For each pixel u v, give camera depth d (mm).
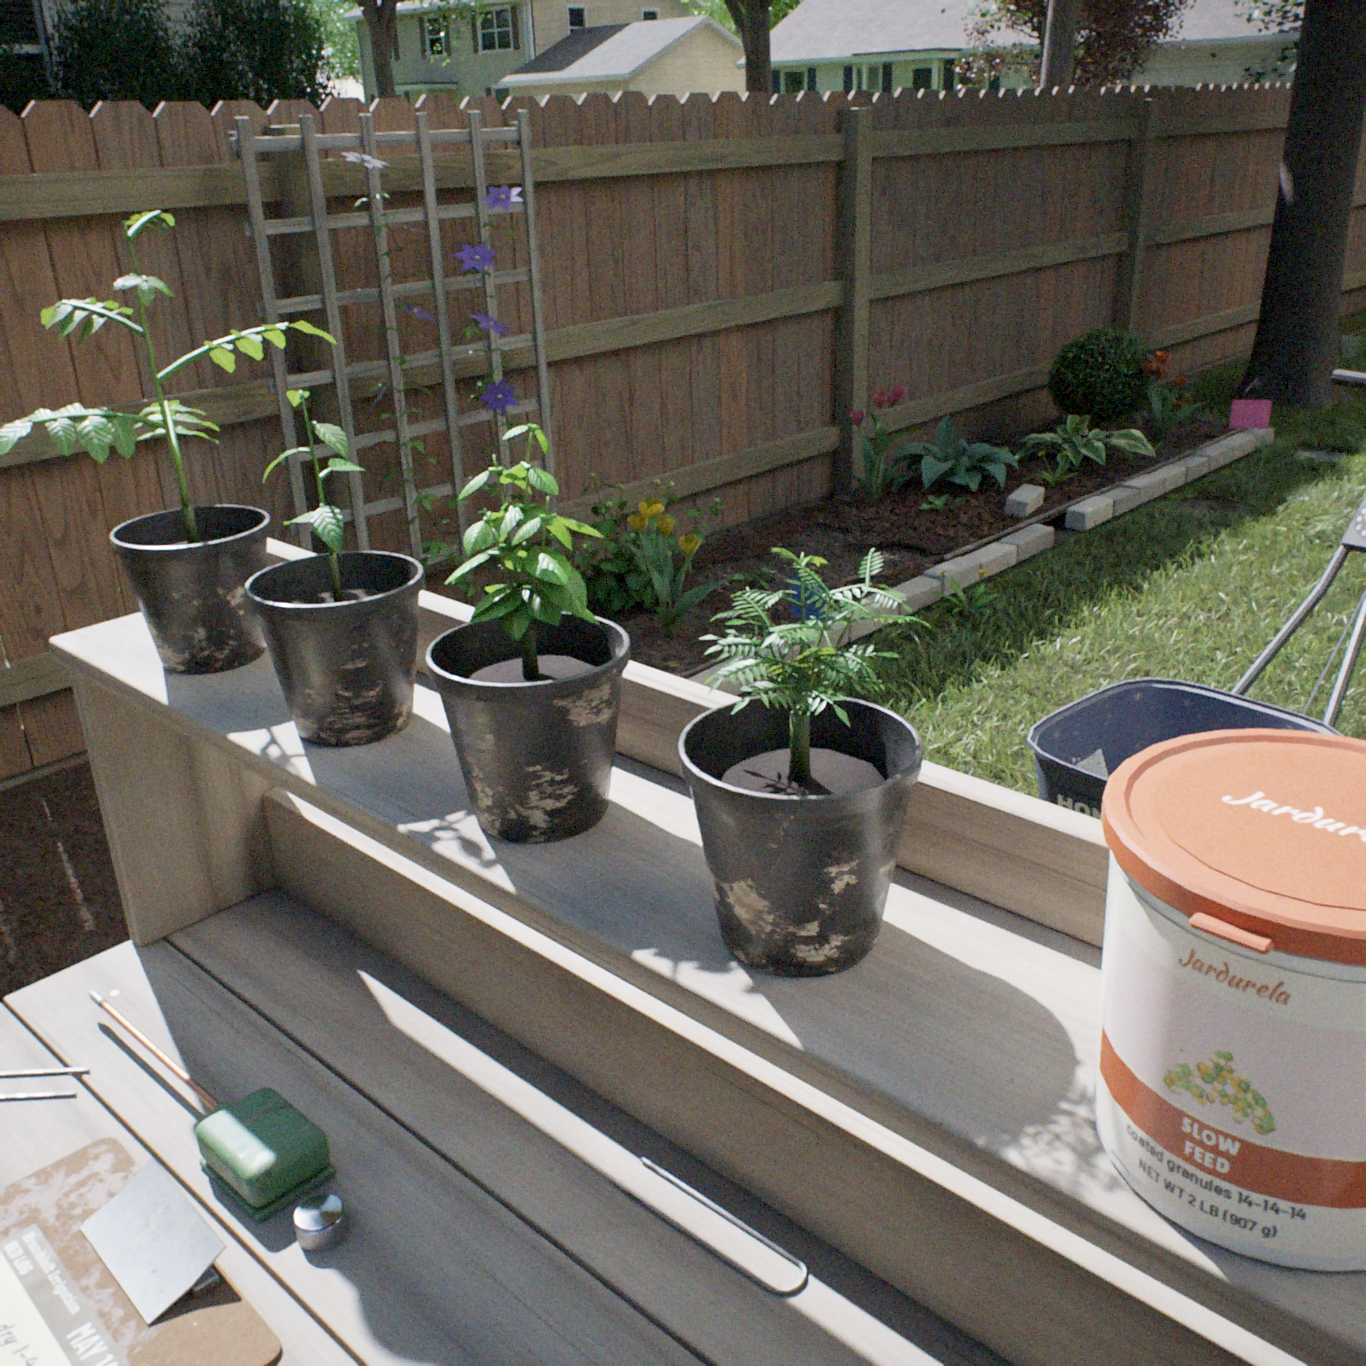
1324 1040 366
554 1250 750
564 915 596
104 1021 957
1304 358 6510
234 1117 810
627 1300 721
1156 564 4439
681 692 696
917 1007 526
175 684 859
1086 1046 501
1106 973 434
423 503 3453
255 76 9321
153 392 3180
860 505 4935
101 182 2941
